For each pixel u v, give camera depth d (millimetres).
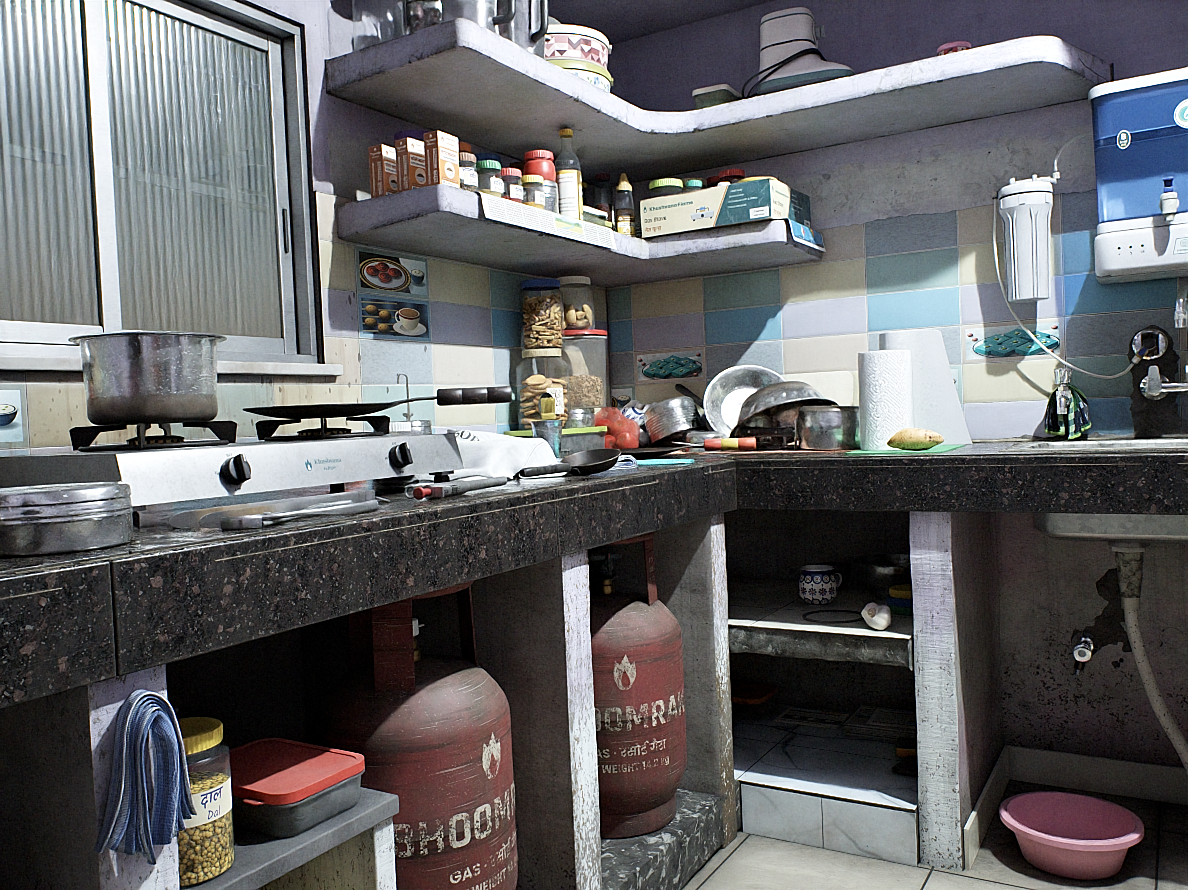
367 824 1263
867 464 2040
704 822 2063
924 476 1981
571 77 2177
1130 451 1816
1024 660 2445
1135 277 2186
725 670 2177
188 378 1294
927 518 1999
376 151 2002
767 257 2603
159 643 953
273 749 1347
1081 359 2337
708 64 2807
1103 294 2305
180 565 975
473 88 2079
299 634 1949
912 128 2499
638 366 2962
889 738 2436
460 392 1620
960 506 1948
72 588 880
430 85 2042
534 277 2674
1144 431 2274
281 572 1084
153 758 937
